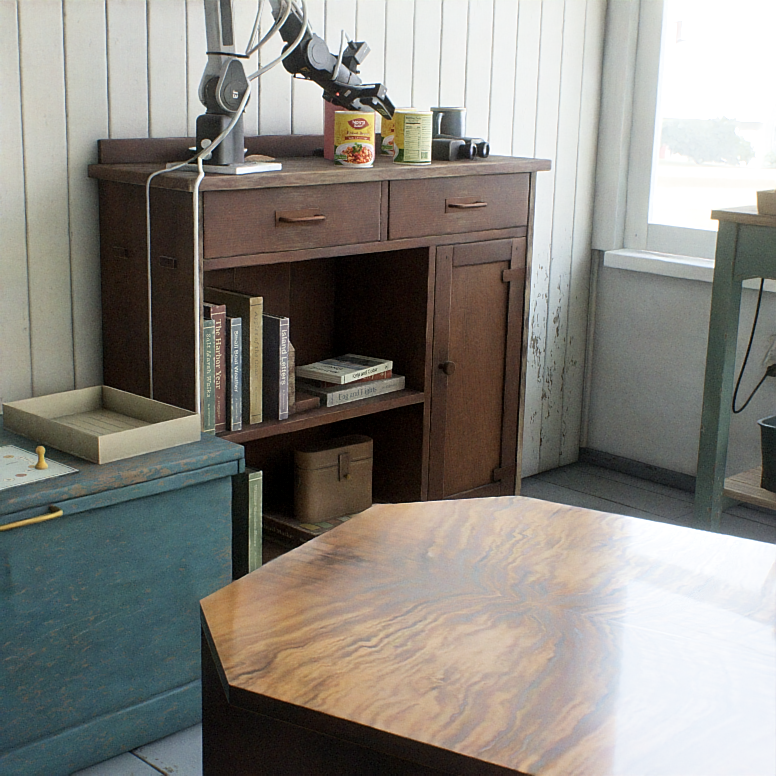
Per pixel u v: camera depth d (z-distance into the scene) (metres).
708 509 2.836
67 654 1.997
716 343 2.760
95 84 2.413
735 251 2.701
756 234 2.659
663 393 3.495
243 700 1.110
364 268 2.822
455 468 2.874
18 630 1.927
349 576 1.354
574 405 3.647
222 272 2.672
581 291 3.571
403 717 1.065
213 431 2.383
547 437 3.587
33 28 2.307
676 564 1.410
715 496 2.833
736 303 2.743
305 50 2.370
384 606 1.281
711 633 1.239
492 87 3.167
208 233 2.277
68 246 2.437
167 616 2.120
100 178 2.392
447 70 3.049
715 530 2.860
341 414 2.591
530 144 3.306
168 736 2.152
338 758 1.240
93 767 2.053
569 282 3.531
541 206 3.383
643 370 3.529
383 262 2.777
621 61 3.413
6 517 1.859
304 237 2.433
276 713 1.095
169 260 2.302
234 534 2.520
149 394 2.422
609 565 1.402
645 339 3.510
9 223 2.344
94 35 2.393
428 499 2.821
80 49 2.378
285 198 2.383
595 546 1.457
